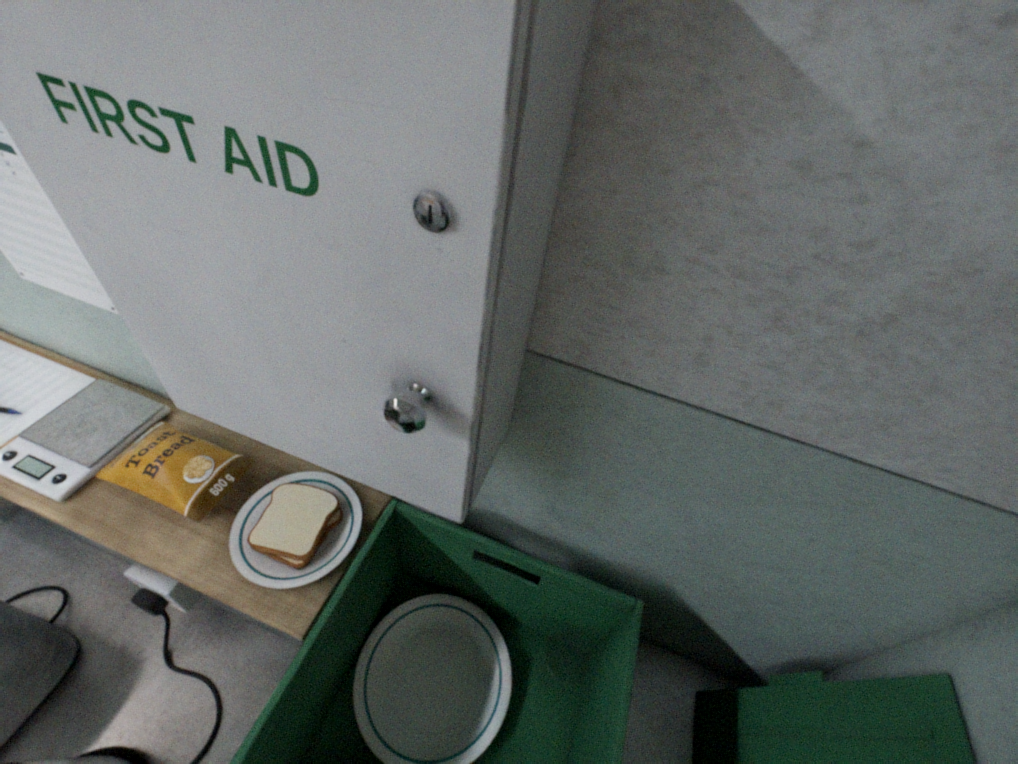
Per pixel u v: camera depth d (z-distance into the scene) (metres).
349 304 0.311
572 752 0.707
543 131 0.257
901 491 0.442
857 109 0.272
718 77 0.285
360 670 0.747
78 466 0.751
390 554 0.768
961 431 0.381
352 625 0.697
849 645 0.645
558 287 0.424
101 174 0.311
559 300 0.433
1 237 0.697
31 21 0.249
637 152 0.328
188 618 0.803
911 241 0.306
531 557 0.674
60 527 0.846
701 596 0.696
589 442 0.552
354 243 0.274
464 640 0.811
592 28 0.286
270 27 0.207
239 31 0.214
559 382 0.504
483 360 0.311
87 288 0.709
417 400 0.337
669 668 0.840
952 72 0.249
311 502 0.738
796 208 0.317
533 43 0.194
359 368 0.355
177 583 0.701
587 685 0.760
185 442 0.741
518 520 0.736
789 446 0.453
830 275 0.337
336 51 0.204
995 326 0.322
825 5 0.249
